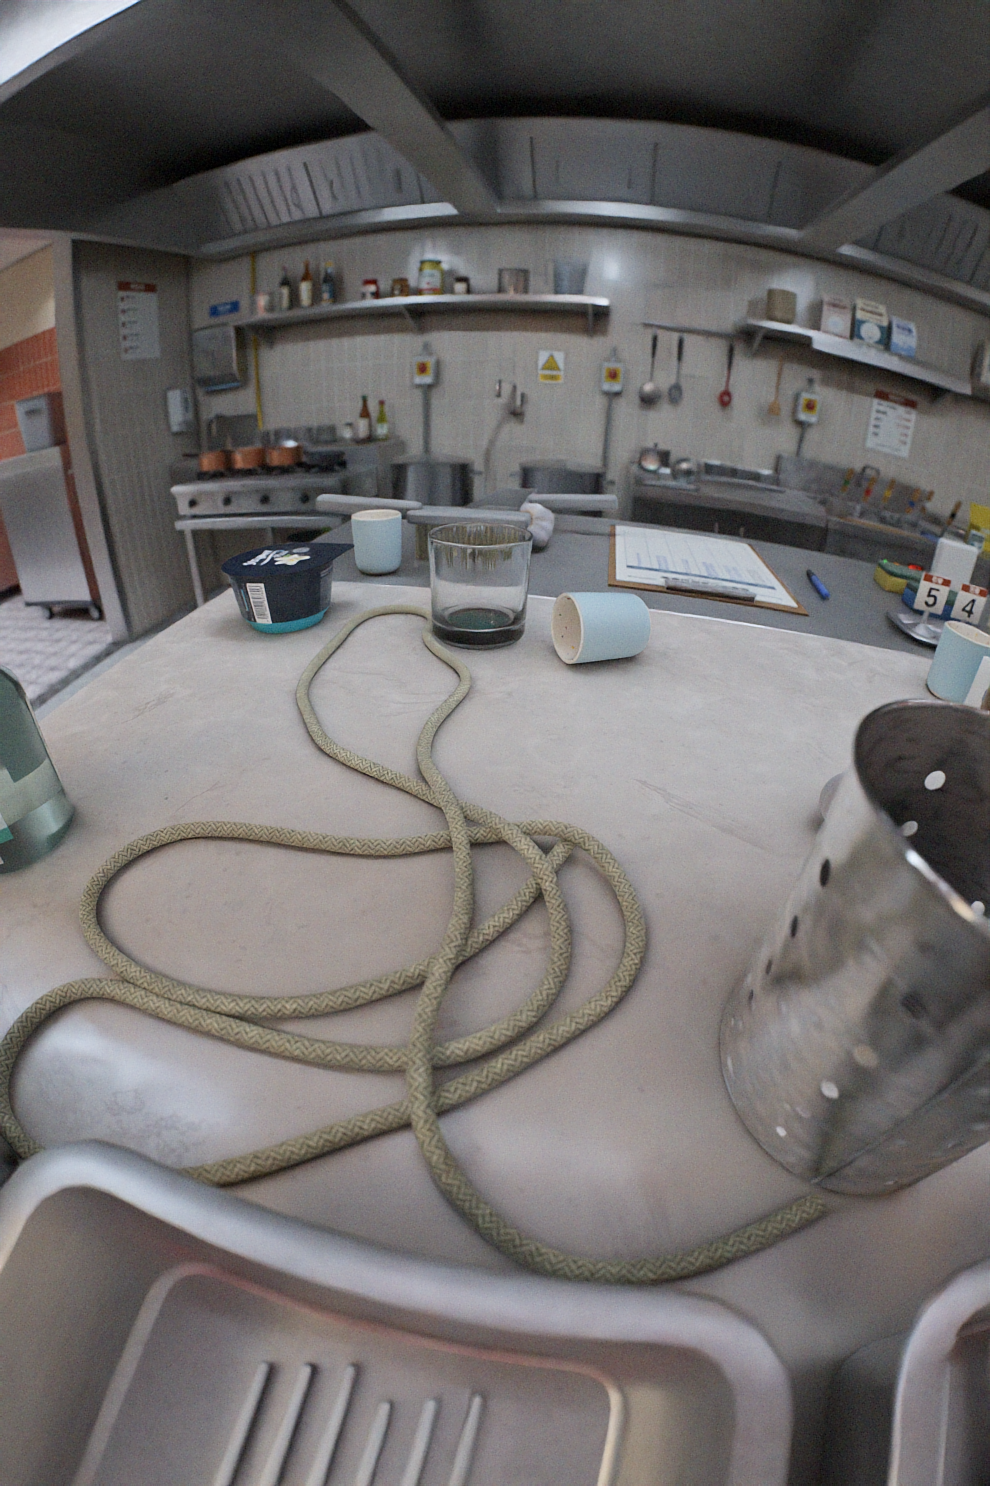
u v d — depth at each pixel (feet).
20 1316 0.202
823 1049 0.413
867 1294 0.345
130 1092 0.529
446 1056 0.589
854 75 2.388
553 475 6.742
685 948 0.745
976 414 6.296
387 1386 0.307
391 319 7.551
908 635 1.816
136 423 7.500
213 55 2.645
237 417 8.807
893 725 0.507
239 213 6.092
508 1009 0.669
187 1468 0.197
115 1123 0.493
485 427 8.403
